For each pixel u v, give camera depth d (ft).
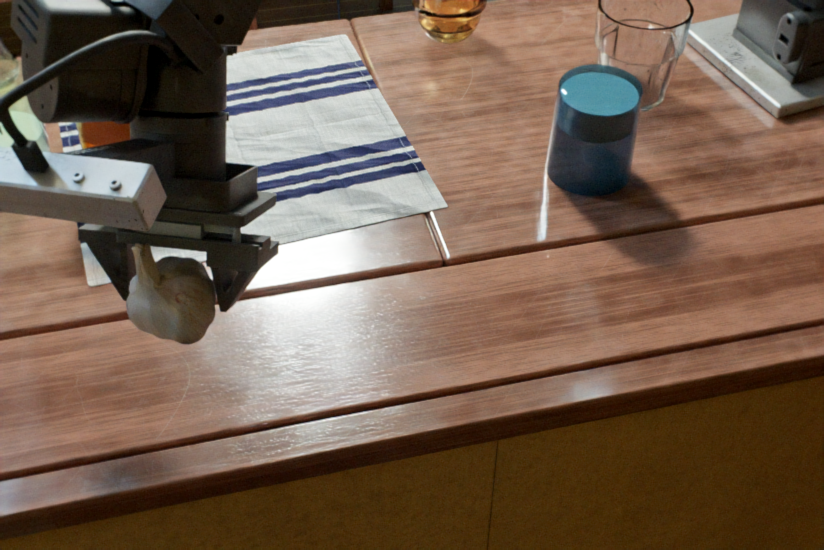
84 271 2.561
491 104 3.115
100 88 1.818
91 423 2.212
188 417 2.226
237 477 2.142
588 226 2.701
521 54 3.326
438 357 2.358
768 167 2.893
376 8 9.207
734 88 3.187
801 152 2.945
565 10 3.537
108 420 2.218
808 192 2.811
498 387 2.293
